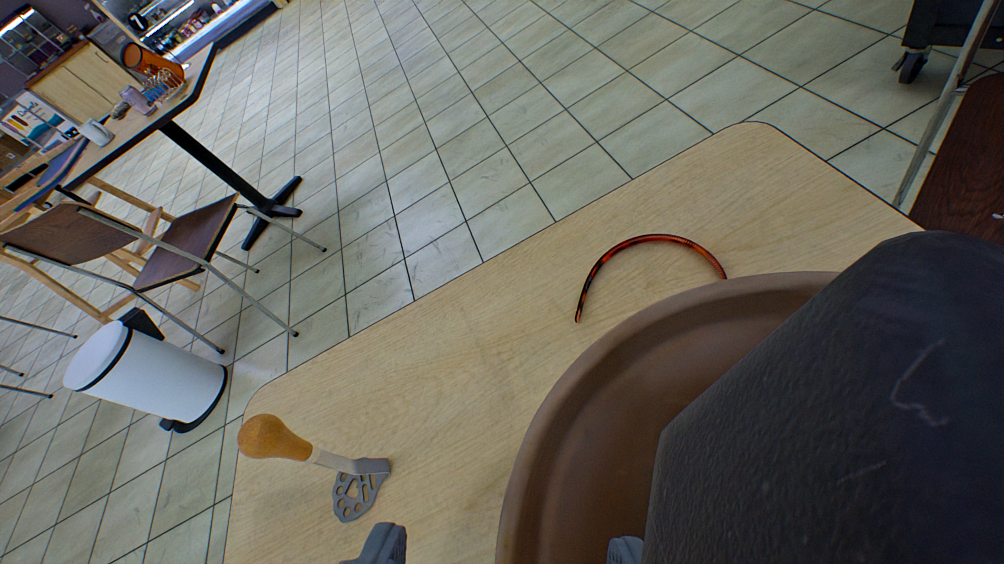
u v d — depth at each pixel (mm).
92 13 5837
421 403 433
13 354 2994
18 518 1903
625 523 265
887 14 1402
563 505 244
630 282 408
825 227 359
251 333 1927
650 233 429
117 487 1733
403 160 2198
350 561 128
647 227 435
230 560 426
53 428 2205
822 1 1560
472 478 369
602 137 1658
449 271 1608
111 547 1562
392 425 433
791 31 1543
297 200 2454
